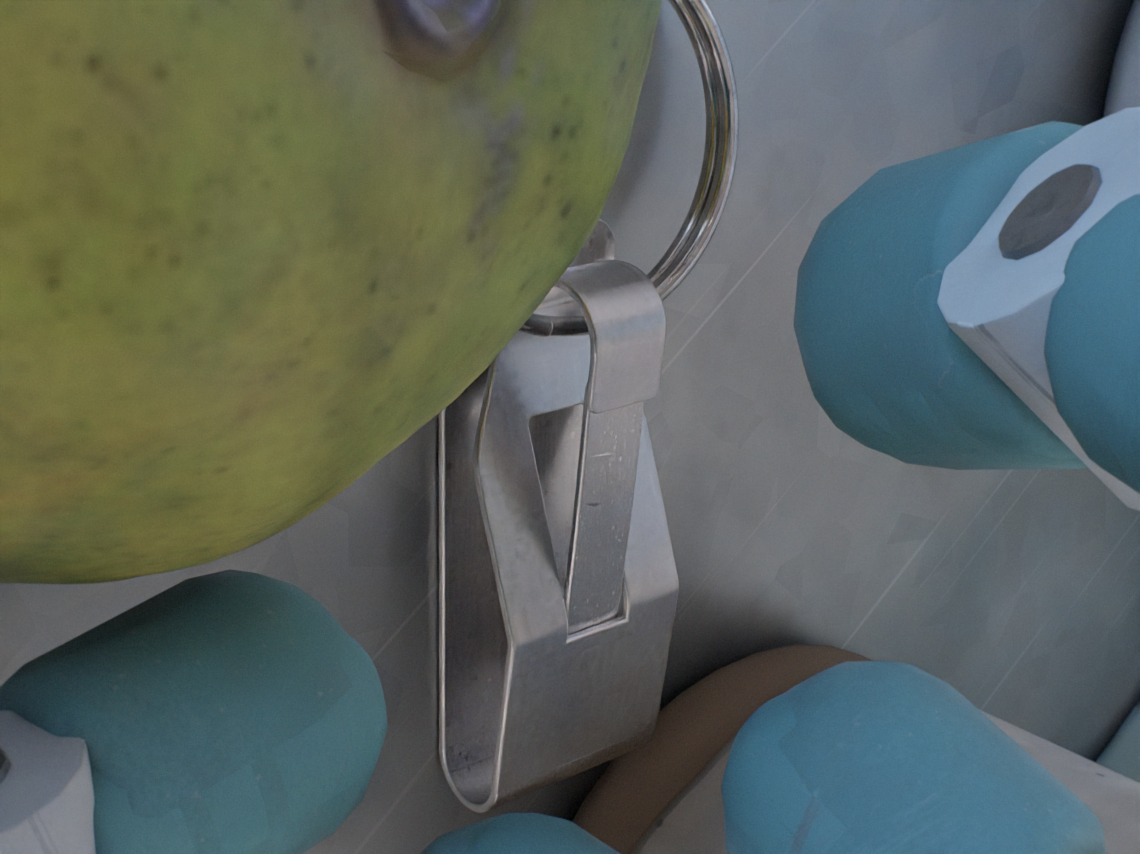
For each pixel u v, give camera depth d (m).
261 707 0.123
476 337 0.110
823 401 0.123
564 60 0.103
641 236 0.197
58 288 0.086
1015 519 0.257
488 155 0.101
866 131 0.215
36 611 0.163
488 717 0.201
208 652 0.124
